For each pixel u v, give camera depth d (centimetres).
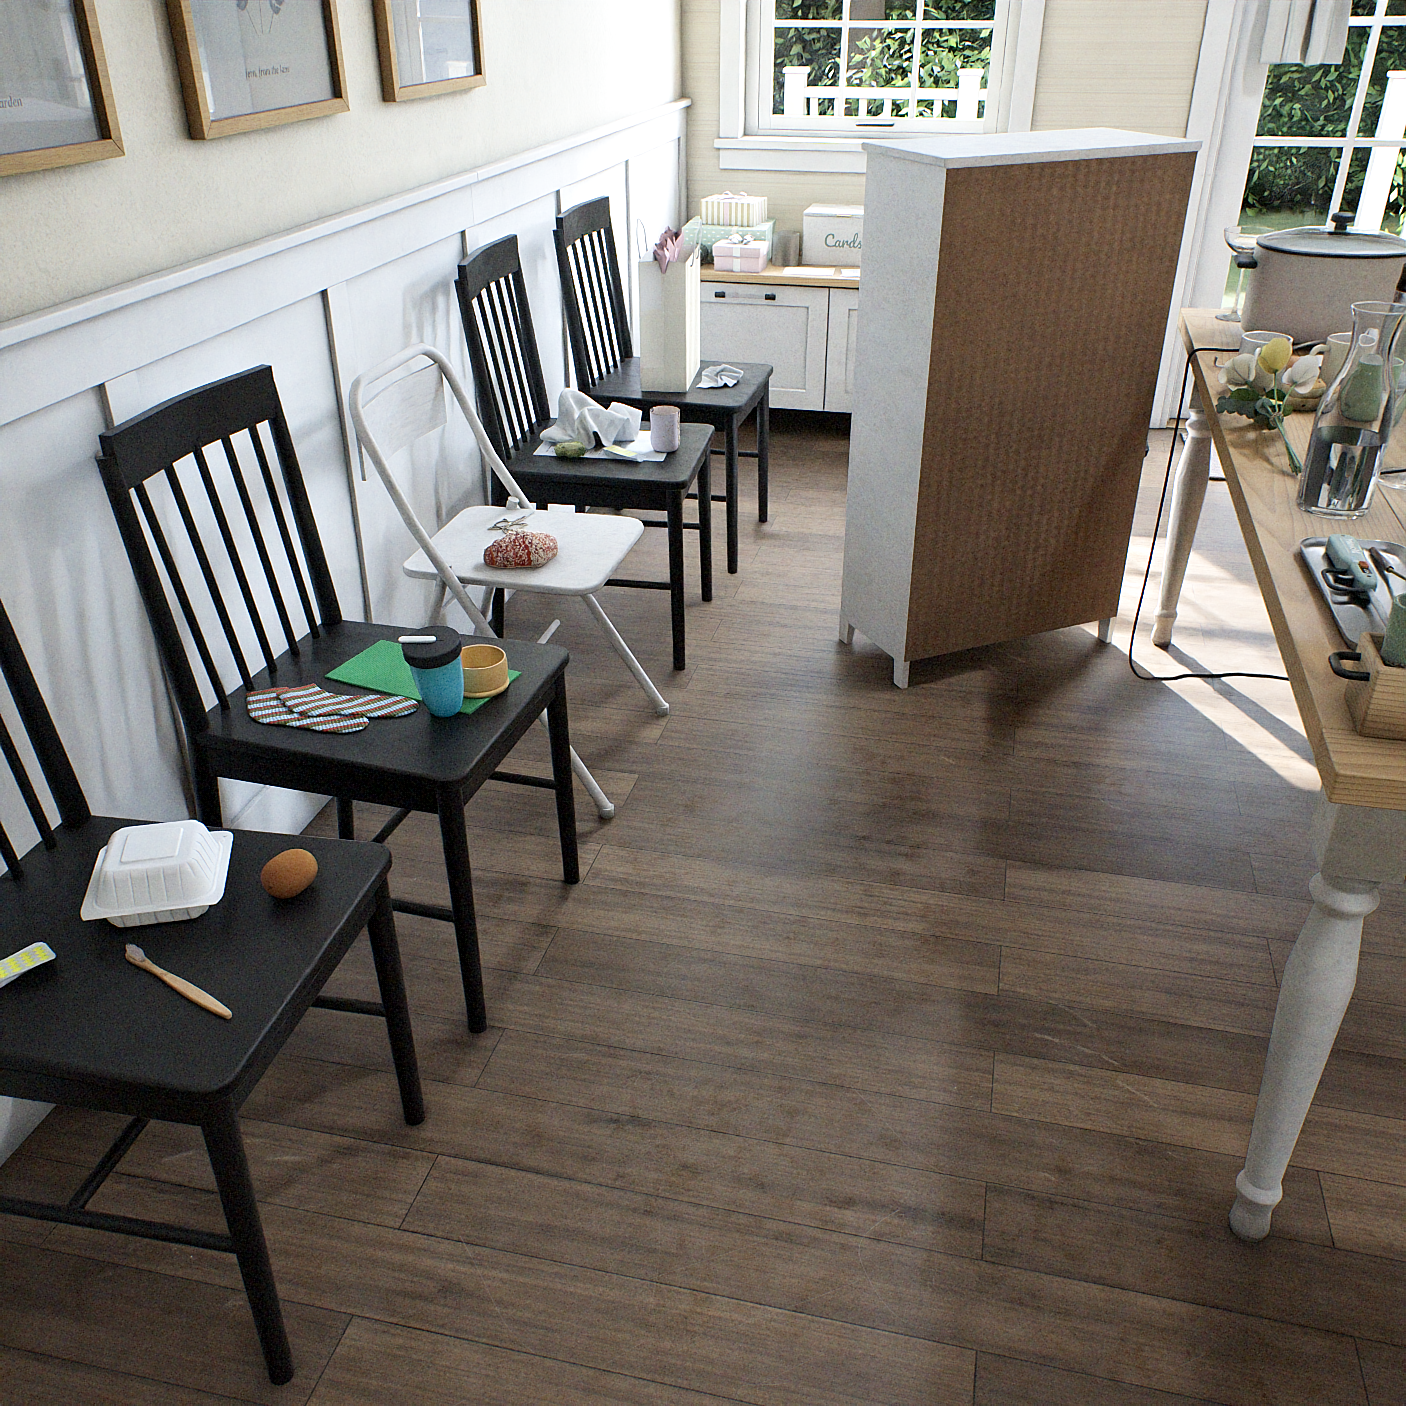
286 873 152.3
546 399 319.0
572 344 335.5
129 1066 131.3
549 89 331.9
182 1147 181.1
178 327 194.7
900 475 279.0
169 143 190.8
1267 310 260.6
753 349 441.4
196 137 195.0
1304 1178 176.8
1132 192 262.5
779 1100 188.4
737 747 274.2
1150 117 422.7
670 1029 201.0
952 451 272.5
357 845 164.2
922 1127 184.1
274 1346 147.9
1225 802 256.3
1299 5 398.4
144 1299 160.7
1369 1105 188.2
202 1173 177.2
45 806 180.2
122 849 150.7
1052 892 231.1
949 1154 179.9
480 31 282.7
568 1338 155.9
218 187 203.2
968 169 245.4
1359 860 137.4
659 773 265.2
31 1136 183.0
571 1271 163.8
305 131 225.1
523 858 239.7
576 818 251.1
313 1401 149.3
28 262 166.8
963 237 251.3
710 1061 195.1
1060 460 285.5
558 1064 194.5
